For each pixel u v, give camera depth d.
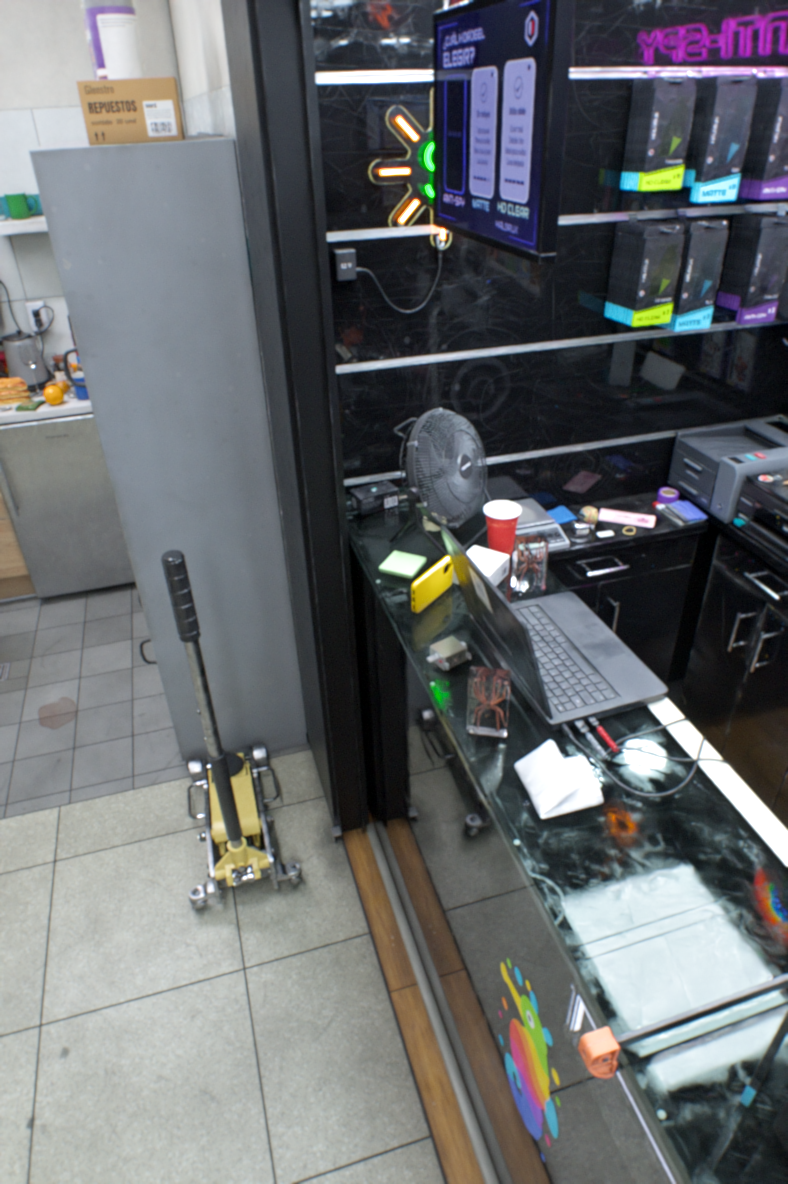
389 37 1.431
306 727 2.535
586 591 2.054
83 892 2.103
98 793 2.412
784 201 1.848
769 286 1.830
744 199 1.815
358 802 2.206
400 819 1.825
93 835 2.271
